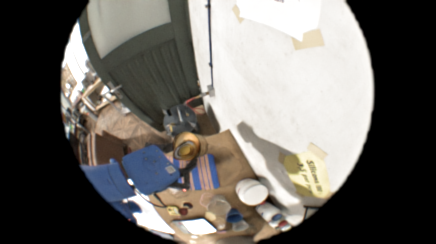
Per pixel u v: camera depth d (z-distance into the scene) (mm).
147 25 404
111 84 439
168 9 406
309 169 74
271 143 186
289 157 130
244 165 363
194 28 462
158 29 455
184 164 362
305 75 84
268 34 113
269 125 181
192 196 253
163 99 898
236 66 232
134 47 430
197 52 588
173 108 719
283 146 147
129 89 596
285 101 127
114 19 218
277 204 158
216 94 504
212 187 291
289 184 120
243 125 312
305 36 63
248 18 127
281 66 116
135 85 615
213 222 134
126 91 584
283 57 107
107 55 314
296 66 92
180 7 424
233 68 250
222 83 366
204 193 270
